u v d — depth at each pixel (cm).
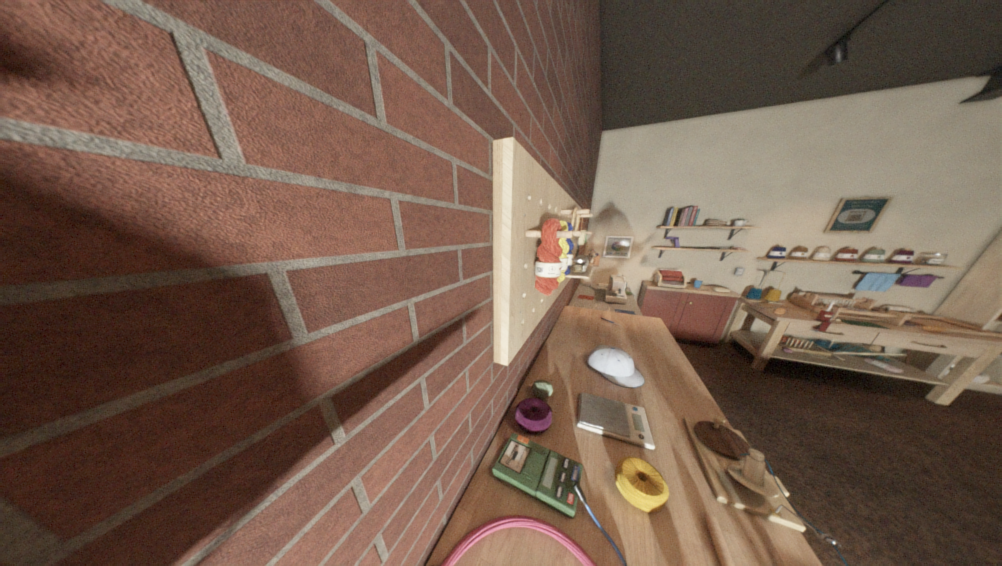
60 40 8.2
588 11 86.8
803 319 176.2
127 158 9.6
